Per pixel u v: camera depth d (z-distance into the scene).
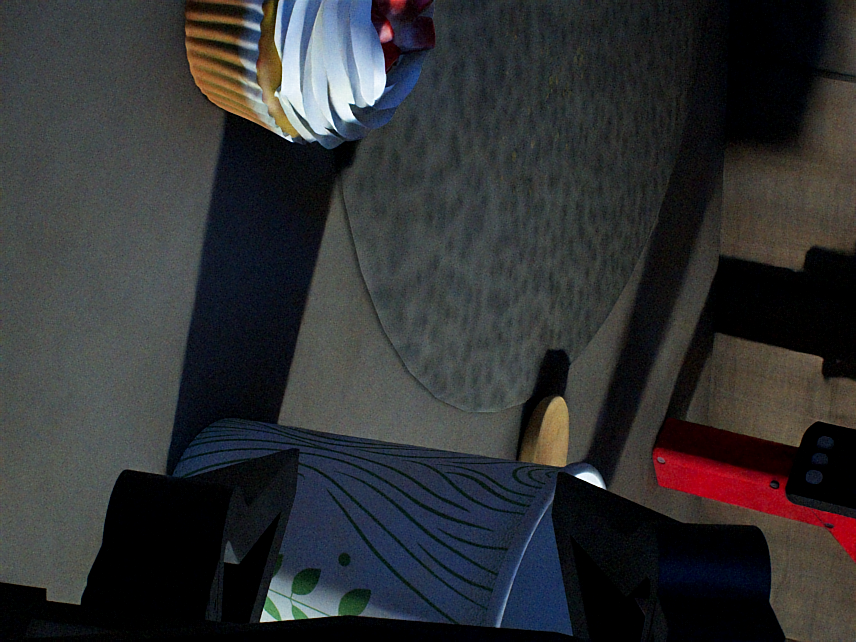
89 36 0.333
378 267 0.480
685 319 0.844
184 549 0.226
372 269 0.477
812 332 0.883
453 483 0.371
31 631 0.203
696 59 0.751
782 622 0.999
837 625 0.976
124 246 0.363
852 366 0.879
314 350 0.462
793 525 0.956
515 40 0.540
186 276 0.391
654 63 0.690
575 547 0.285
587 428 0.722
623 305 0.733
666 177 0.742
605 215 0.669
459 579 0.352
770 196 0.854
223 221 0.401
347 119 0.369
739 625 0.220
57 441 0.354
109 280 0.361
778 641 0.218
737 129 0.845
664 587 0.228
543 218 0.601
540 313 0.620
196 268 0.394
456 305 0.541
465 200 0.530
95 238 0.352
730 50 0.823
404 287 0.500
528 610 0.417
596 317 0.687
